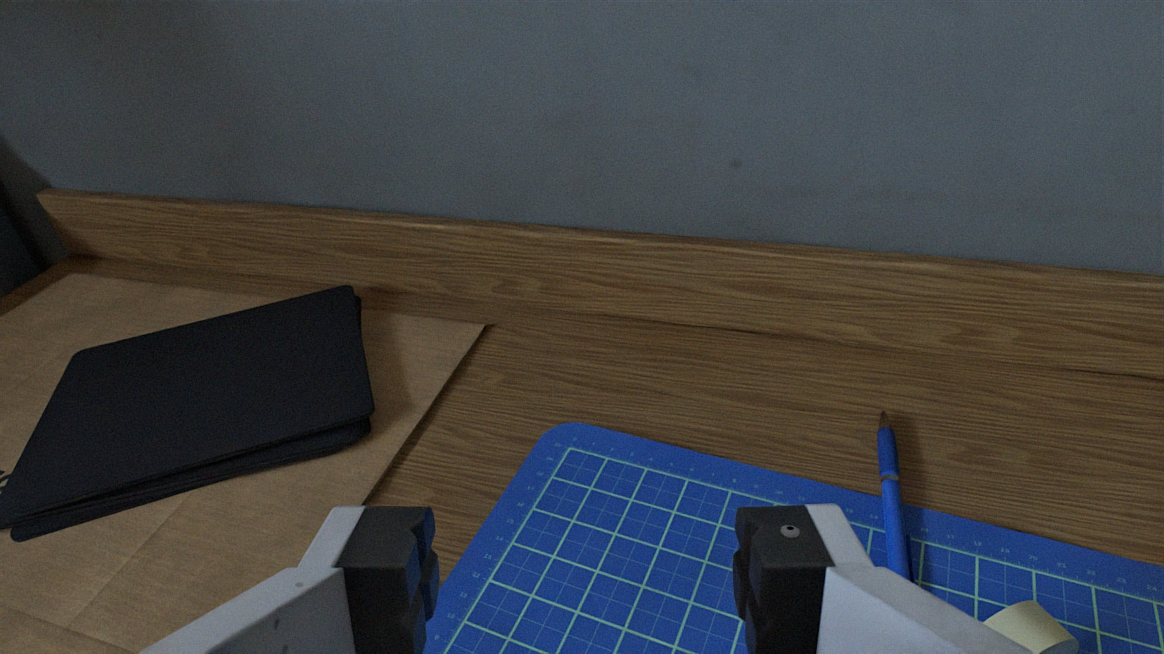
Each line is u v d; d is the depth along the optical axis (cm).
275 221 62.1
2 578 40.6
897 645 8.4
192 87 60.3
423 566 11.0
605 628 35.1
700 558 37.9
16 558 41.7
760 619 9.8
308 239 62.1
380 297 62.1
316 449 45.7
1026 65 40.4
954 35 40.7
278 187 63.8
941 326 48.2
